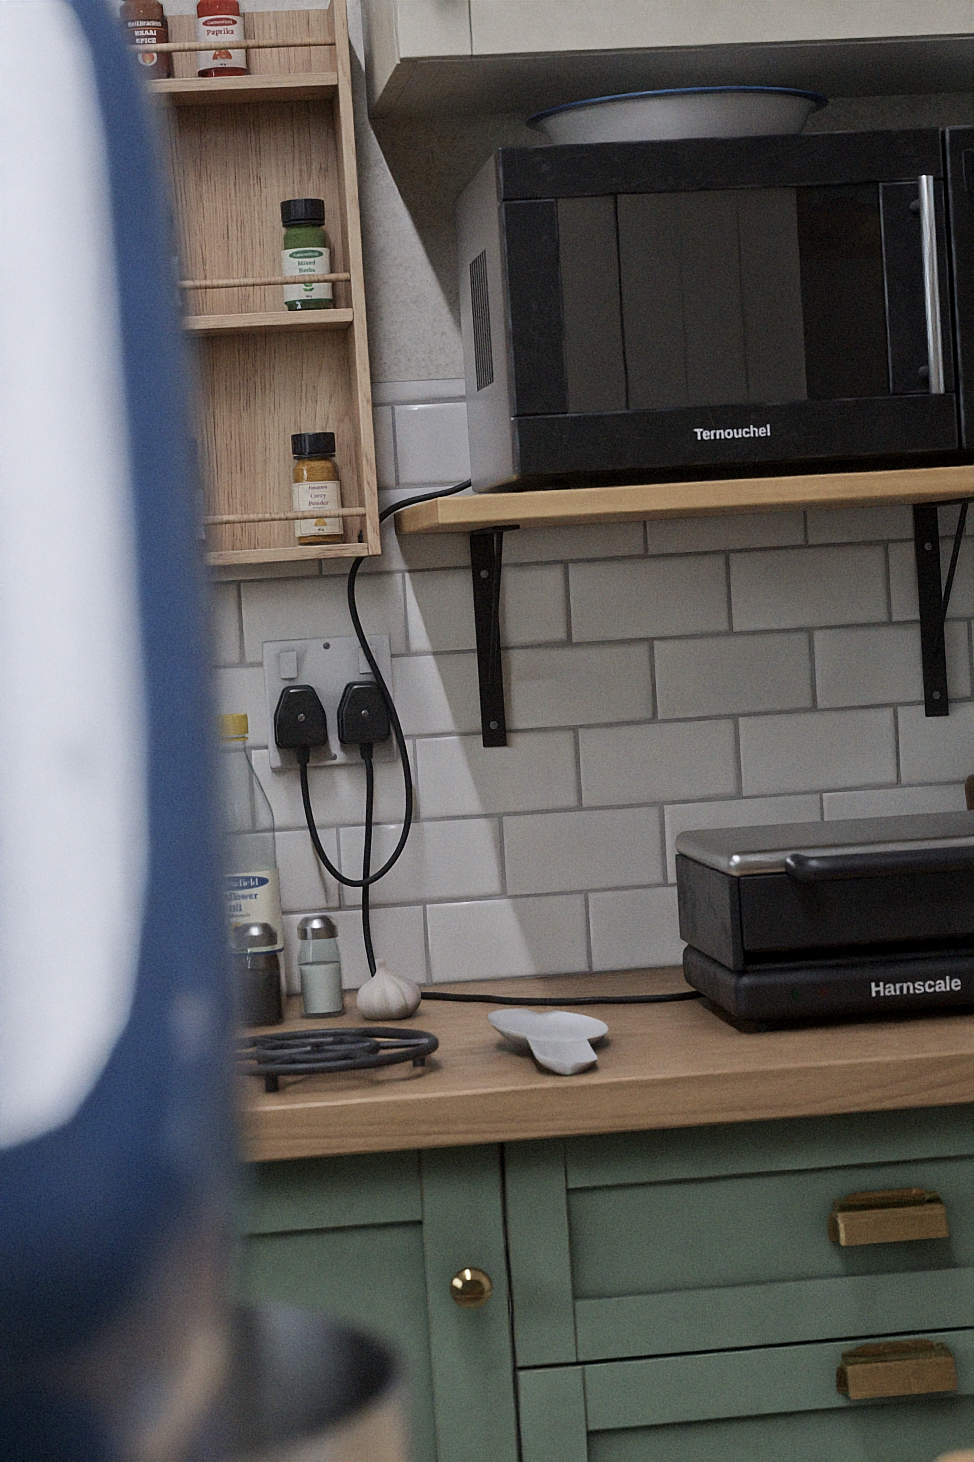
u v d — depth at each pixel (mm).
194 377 550
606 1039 2532
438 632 2929
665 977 2895
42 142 552
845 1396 2408
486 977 2947
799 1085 2348
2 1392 438
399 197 2916
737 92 2625
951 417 2595
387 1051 2542
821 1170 2407
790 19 2627
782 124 2675
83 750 471
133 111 567
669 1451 2401
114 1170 434
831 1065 2350
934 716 2988
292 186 2892
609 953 2960
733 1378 2397
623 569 2948
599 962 2959
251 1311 809
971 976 2519
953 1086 2362
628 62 2676
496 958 2948
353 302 2822
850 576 2973
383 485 2920
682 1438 2402
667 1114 2337
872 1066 2354
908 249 2586
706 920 2604
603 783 2953
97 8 581
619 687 2952
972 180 2589
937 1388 2388
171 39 2874
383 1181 2360
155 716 479
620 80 2771
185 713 484
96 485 503
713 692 2962
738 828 2720
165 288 544
